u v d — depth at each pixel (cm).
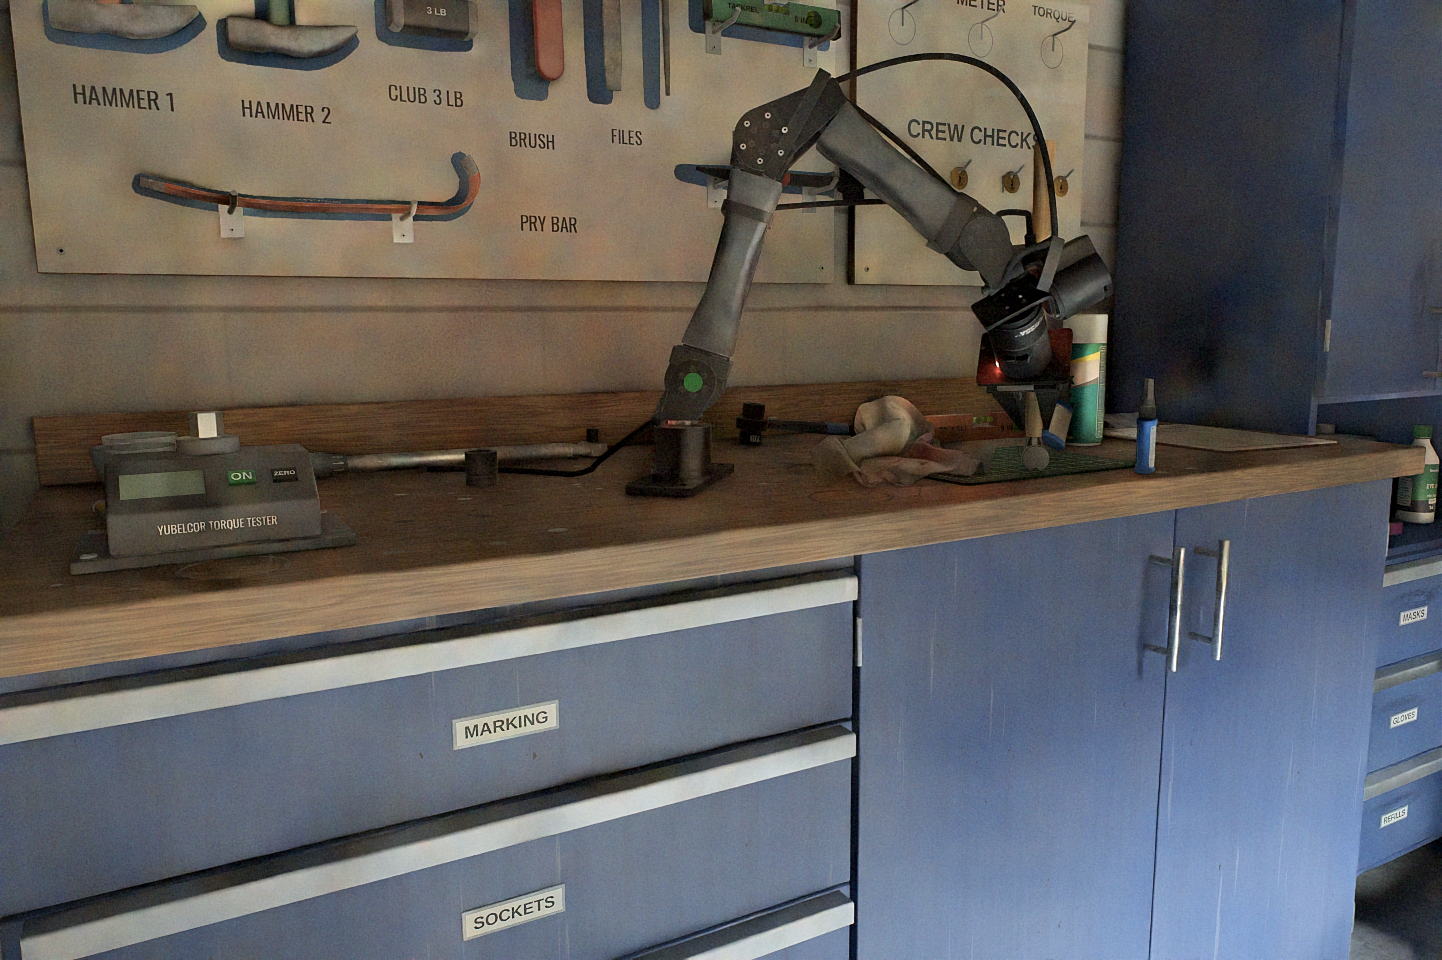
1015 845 117.8
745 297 110.1
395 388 135.5
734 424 159.3
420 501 104.5
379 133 128.7
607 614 85.9
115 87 114.5
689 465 112.1
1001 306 108.3
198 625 69.2
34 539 87.2
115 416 118.6
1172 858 132.8
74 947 69.3
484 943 86.8
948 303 179.8
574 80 140.0
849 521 95.1
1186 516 125.3
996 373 116.5
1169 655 121.2
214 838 75.2
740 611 92.1
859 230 166.1
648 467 127.9
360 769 79.8
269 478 82.8
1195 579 127.7
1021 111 179.7
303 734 77.4
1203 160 178.2
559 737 87.8
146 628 67.7
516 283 141.7
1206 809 135.1
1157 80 184.9
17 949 69.9
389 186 130.0
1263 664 137.2
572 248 142.9
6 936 69.5
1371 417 218.4
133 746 71.8
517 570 79.8
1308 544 138.8
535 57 129.8
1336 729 148.1
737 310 109.3
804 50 156.6
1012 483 113.0
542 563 80.8
